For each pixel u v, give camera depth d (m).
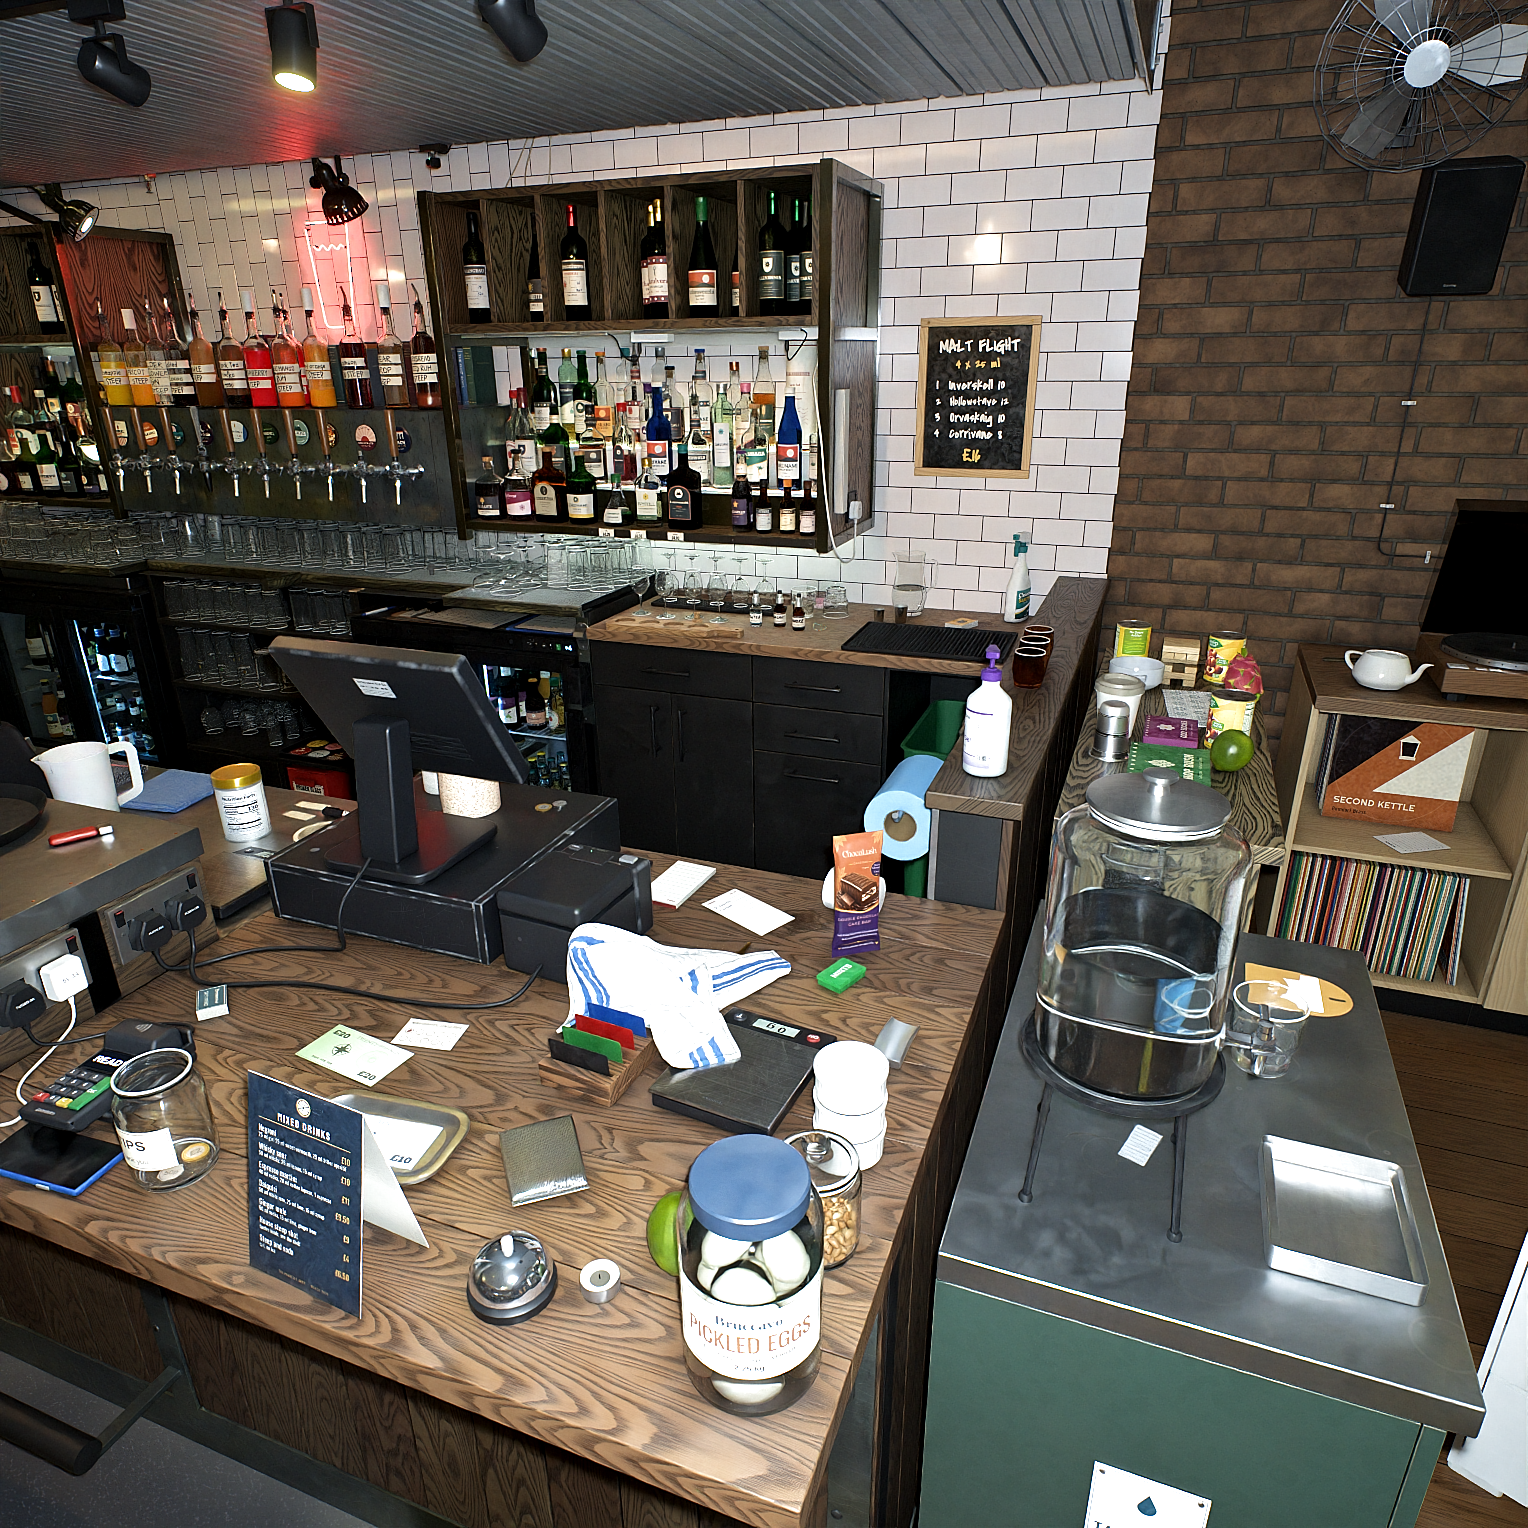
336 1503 1.646
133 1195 1.123
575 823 1.739
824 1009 1.425
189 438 3.655
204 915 1.540
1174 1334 0.922
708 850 3.334
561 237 2.988
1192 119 2.666
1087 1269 0.970
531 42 1.412
